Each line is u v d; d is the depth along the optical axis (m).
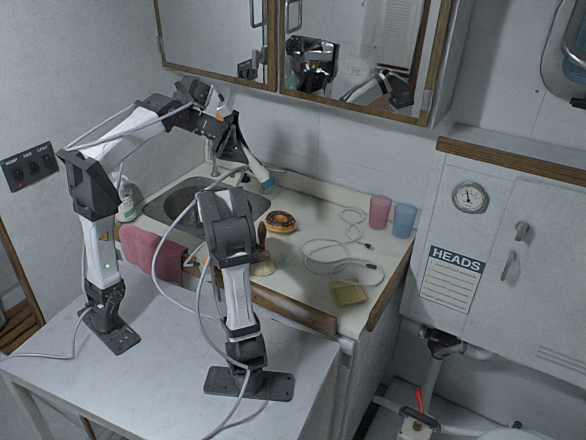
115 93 1.348
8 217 1.175
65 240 1.353
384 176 1.471
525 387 1.619
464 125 1.255
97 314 1.106
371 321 1.157
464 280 1.273
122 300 1.243
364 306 1.205
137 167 1.517
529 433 1.337
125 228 1.391
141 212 1.526
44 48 1.121
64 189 1.296
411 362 1.845
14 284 2.239
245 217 0.897
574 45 0.886
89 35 1.217
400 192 1.472
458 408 1.813
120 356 1.092
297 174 1.631
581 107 1.045
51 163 1.221
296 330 1.176
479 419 1.777
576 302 1.122
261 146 1.664
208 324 1.183
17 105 1.107
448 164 1.126
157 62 1.453
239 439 0.935
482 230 1.169
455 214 1.185
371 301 1.221
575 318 1.145
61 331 1.149
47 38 1.120
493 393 1.709
